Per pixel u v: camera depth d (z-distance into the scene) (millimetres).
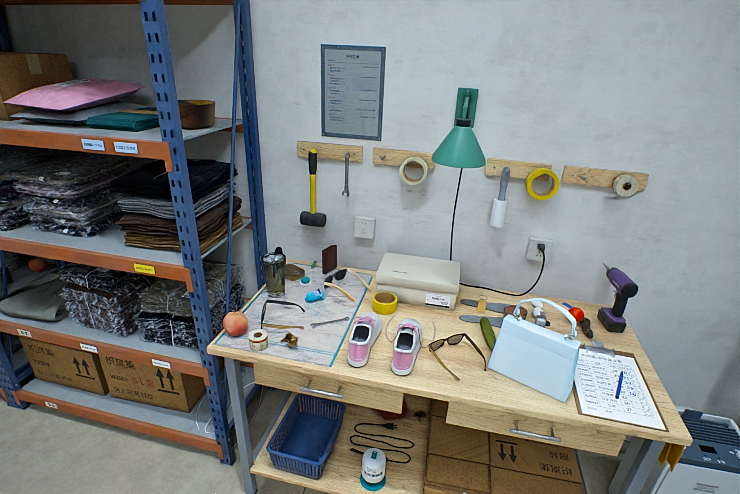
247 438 1535
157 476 1730
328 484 1550
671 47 1249
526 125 1437
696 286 1536
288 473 1584
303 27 1463
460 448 1632
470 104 1423
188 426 1828
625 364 1295
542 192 1520
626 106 1344
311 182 1639
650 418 1098
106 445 1851
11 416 1961
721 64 1238
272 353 1285
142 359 1624
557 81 1359
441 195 1610
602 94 1345
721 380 1672
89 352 1847
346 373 1221
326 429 1775
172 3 1486
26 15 1676
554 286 1664
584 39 1292
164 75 1106
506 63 1370
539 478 1522
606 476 1818
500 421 1209
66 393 1960
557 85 1364
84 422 1957
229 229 1574
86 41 1666
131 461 1786
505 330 1197
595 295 1641
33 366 1996
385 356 1296
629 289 1376
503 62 1371
